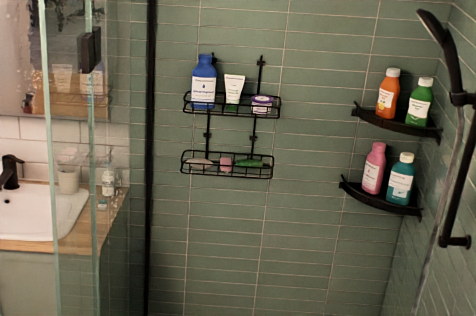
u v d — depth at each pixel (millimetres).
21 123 2452
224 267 2708
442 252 2007
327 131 2403
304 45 2259
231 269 2711
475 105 1590
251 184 2521
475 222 1747
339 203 2540
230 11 2218
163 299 2802
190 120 2411
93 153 1605
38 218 2464
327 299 2757
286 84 2329
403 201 2335
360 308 2770
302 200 2542
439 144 2149
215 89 2277
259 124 2404
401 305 2437
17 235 2168
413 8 2181
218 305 2801
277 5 2200
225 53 2286
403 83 2303
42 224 2461
